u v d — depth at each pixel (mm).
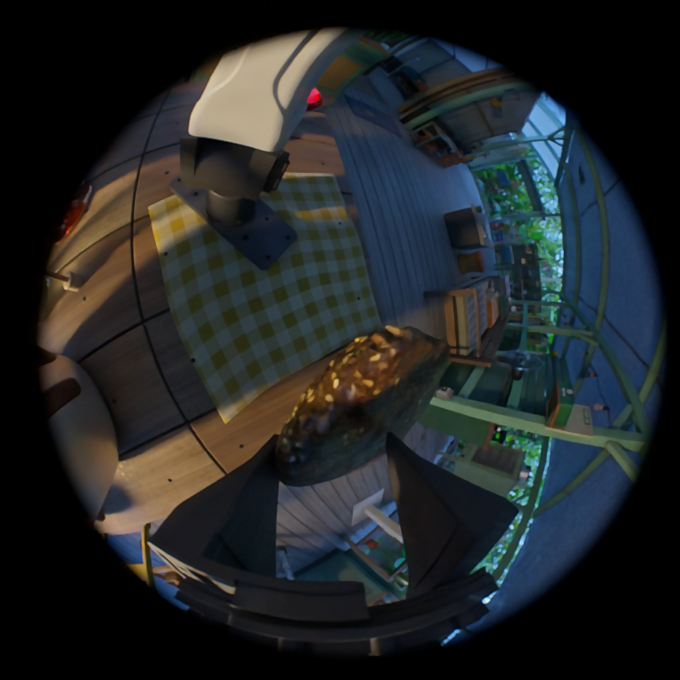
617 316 586
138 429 111
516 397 1020
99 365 76
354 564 1152
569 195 1276
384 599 637
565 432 519
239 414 205
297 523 1069
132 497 73
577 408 568
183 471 147
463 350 1675
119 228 70
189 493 146
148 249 110
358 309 310
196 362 169
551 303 2568
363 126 1067
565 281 2950
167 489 123
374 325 336
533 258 3564
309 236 241
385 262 1378
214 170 63
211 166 60
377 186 1258
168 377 146
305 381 263
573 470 802
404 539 58
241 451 205
